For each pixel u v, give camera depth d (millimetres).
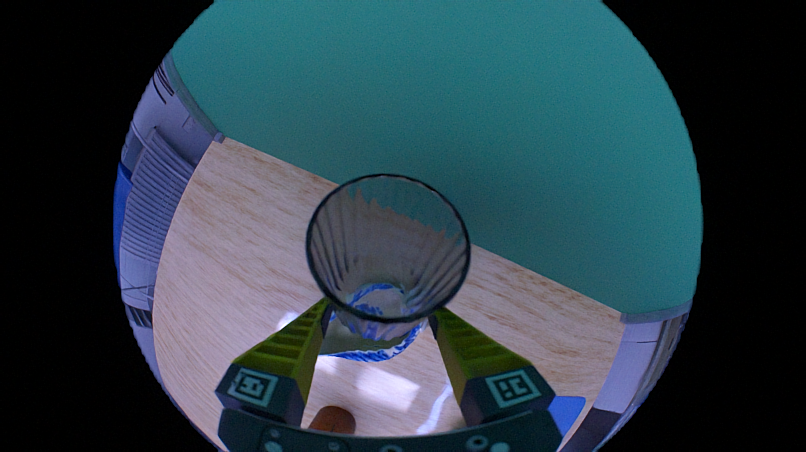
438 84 128
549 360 321
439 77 122
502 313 340
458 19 81
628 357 506
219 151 376
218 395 51
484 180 201
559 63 77
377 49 116
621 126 83
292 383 73
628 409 256
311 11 94
